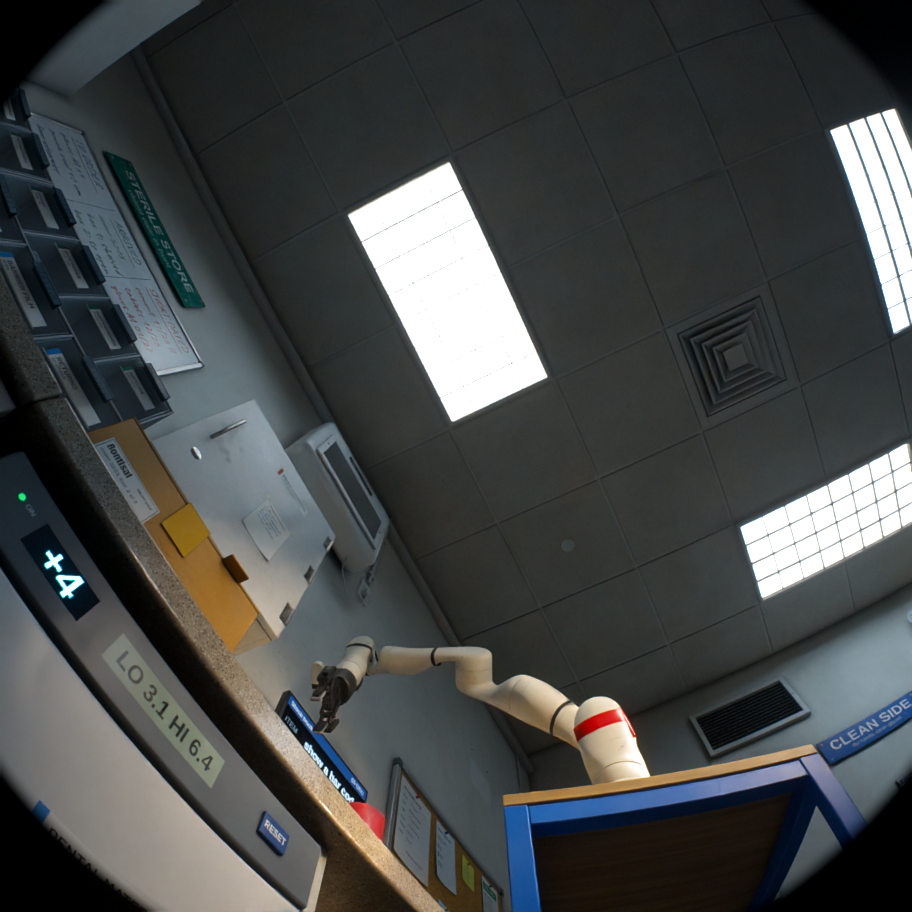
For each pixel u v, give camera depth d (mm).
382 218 2362
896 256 2351
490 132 2259
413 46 2160
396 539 2613
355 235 2355
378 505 2211
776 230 2344
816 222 2326
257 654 1236
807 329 2464
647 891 557
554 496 2715
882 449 2628
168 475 588
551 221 2358
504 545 2784
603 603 2870
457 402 2582
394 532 2609
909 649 2448
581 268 2411
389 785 1505
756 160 2261
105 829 273
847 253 2360
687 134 2241
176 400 1393
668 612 2884
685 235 2362
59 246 924
